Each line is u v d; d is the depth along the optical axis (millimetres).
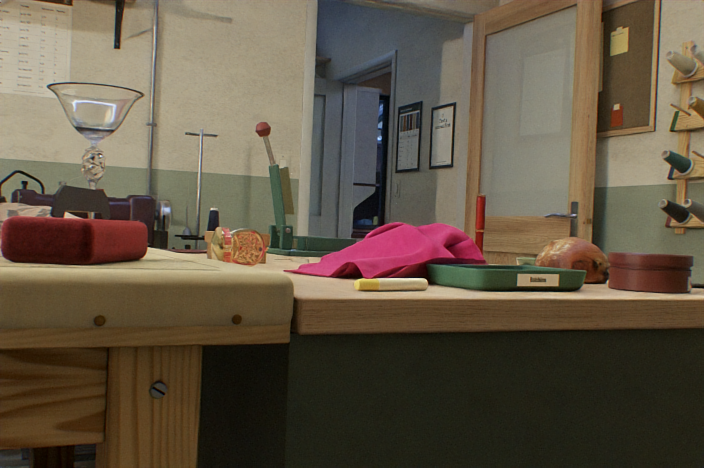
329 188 5916
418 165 4794
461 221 4158
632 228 3212
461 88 4412
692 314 895
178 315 651
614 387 877
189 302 655
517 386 823
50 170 3232
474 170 3986
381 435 758
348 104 6012
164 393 708
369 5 3939
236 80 3544
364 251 1086
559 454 847
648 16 3163
